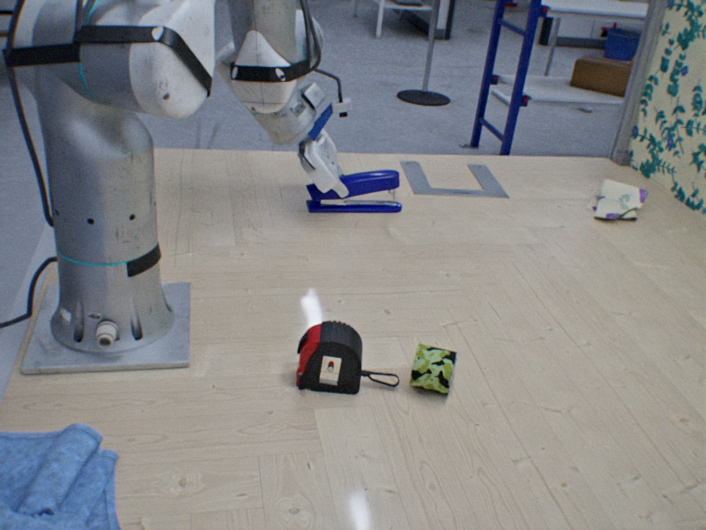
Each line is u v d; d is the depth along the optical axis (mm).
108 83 733
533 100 3593
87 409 817
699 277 1266
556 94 3669
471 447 820
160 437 788
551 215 1455
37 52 738
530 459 812
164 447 775
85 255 844
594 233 1394
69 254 851
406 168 1613
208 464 759
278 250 1207
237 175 1490
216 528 686
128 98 740
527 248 1305
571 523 733
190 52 743
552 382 946
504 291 1153
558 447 834
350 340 864
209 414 828
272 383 888
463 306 1099
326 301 1074
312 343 851
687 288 1223
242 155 1598
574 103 3646
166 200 1344
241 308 1035
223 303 1042
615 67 3738
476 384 926
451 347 996
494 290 1153
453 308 1091
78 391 843
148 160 838
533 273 1219
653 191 1637
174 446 778
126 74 718
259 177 1491
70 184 803
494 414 876
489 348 1003
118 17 718
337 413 849
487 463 799
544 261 1264
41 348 891
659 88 1659
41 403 818
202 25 756
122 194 820
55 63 738
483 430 848
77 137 780
